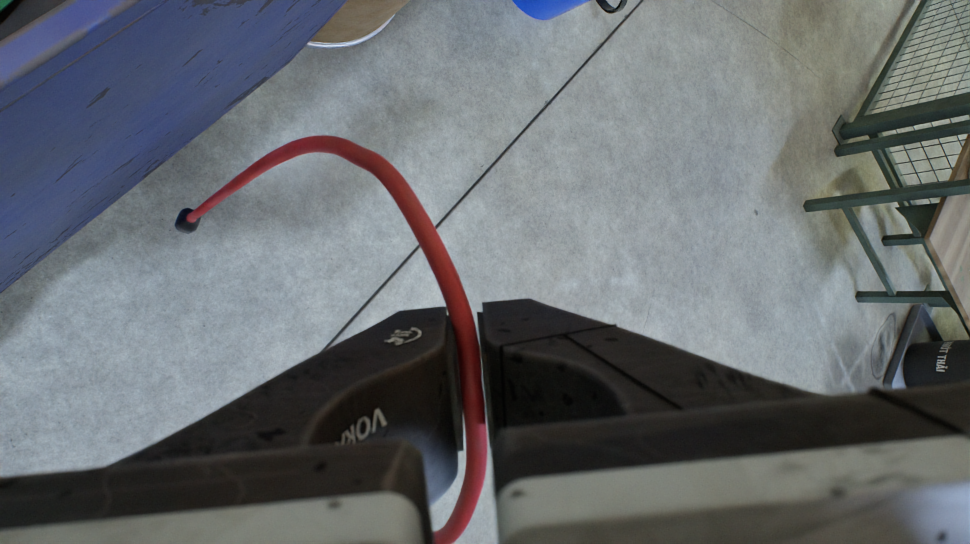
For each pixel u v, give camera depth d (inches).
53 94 9.47
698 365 2.83
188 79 17.38
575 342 3.27
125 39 9.73
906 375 93.08
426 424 3.37
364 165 4.49
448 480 3.58
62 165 14.83
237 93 32.65
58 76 8.90
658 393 2.57
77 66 9.14
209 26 13.39
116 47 9.75
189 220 10.93
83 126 12.86
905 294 82.45
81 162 16.37
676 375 2.74
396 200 4.20
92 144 15.31
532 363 3.19
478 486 4.28
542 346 3.27
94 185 22.43
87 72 9.77
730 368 2.76
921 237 87.90
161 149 28.91
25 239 21.44
